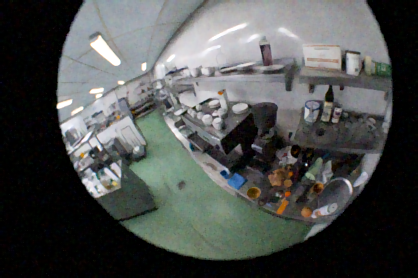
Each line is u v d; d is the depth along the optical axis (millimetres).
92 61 529
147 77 5843
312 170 433
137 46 1230
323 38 362
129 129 2131
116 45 748
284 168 640
